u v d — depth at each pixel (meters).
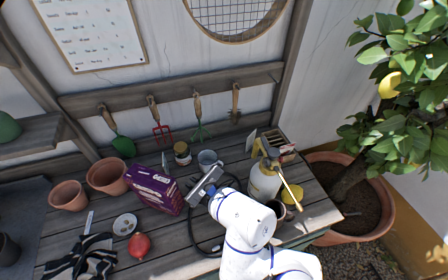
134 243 0.645
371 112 0.874
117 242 0.713
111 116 0.714
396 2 0.822
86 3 0.508
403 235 1.343
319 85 1.046
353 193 1.334
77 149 0.848
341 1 0.742
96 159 0.856
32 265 0.659
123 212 0.783
